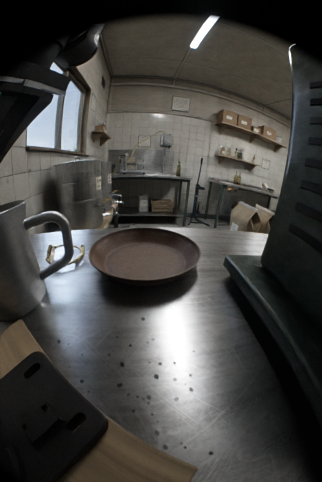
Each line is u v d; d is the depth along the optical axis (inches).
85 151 60.39
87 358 4.47
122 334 5.42
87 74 30.98
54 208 41.33
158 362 4.70
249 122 85.84
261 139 100.85
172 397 3.81
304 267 4.79
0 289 4.04
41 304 5.93
